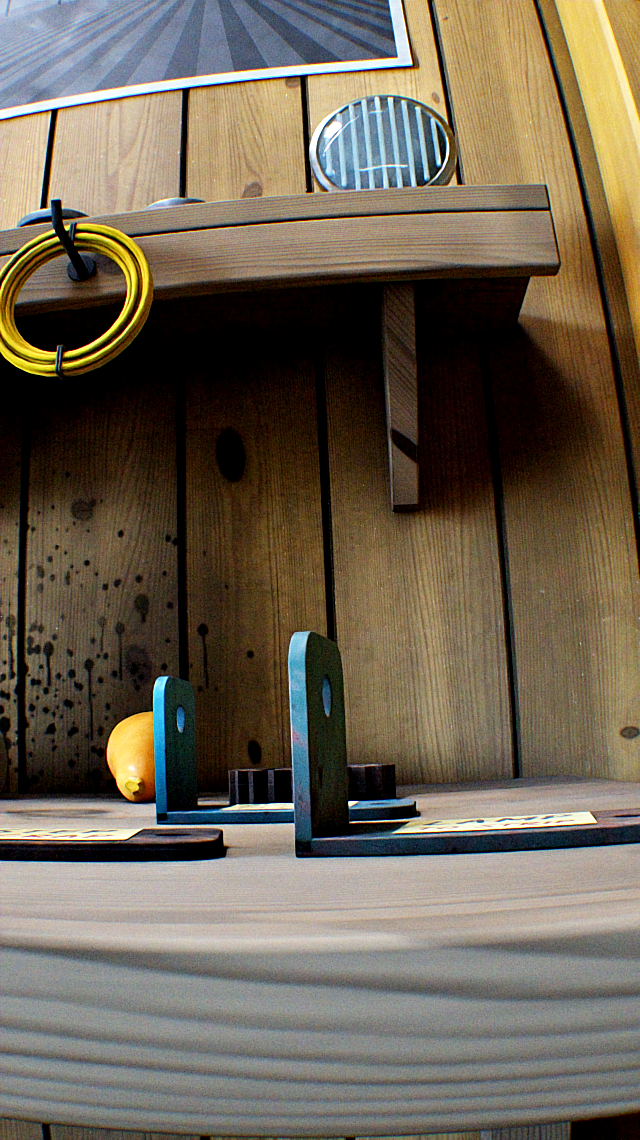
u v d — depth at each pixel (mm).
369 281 656
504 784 668
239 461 861
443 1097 143
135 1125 146
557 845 252
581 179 891
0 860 267
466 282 756
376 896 191
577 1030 143
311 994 149
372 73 933
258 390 873
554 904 165
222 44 955
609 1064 141
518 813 390
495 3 942
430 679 808
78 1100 148
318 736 288
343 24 948
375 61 932
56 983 152
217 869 248
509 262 633
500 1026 145
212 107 942
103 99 958
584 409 840
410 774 795
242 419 869
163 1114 146
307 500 849
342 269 643
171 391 880
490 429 862
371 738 804
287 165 918
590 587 810
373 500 842
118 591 848
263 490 854
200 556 848
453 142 731
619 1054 142
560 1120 141
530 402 846
